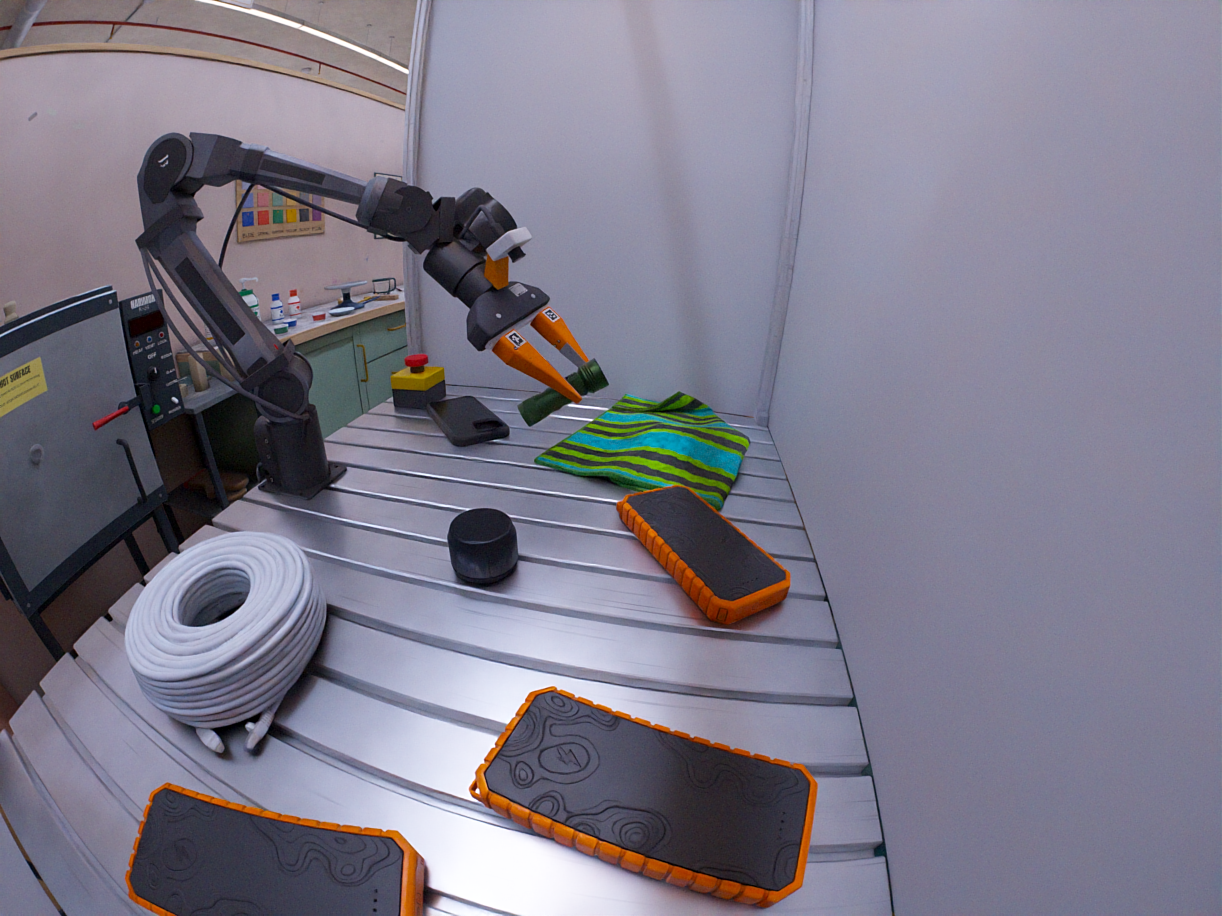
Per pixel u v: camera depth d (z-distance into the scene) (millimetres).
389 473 514
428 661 290
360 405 1851
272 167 297
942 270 219
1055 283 123
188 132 911
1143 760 56
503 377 798
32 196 381
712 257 649
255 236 1487
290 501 443
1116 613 87
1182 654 55
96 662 200
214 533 375
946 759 161
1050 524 130
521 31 493
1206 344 52
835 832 193
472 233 439
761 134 541
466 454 569
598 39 494
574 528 451
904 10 184
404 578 367
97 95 425
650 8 455
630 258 669
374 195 365
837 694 282
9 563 350
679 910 161
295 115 1418
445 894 158
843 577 346
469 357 788
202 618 266
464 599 348
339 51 2962
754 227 615
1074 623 107
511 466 548
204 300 317
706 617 349
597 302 711
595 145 586
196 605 254
